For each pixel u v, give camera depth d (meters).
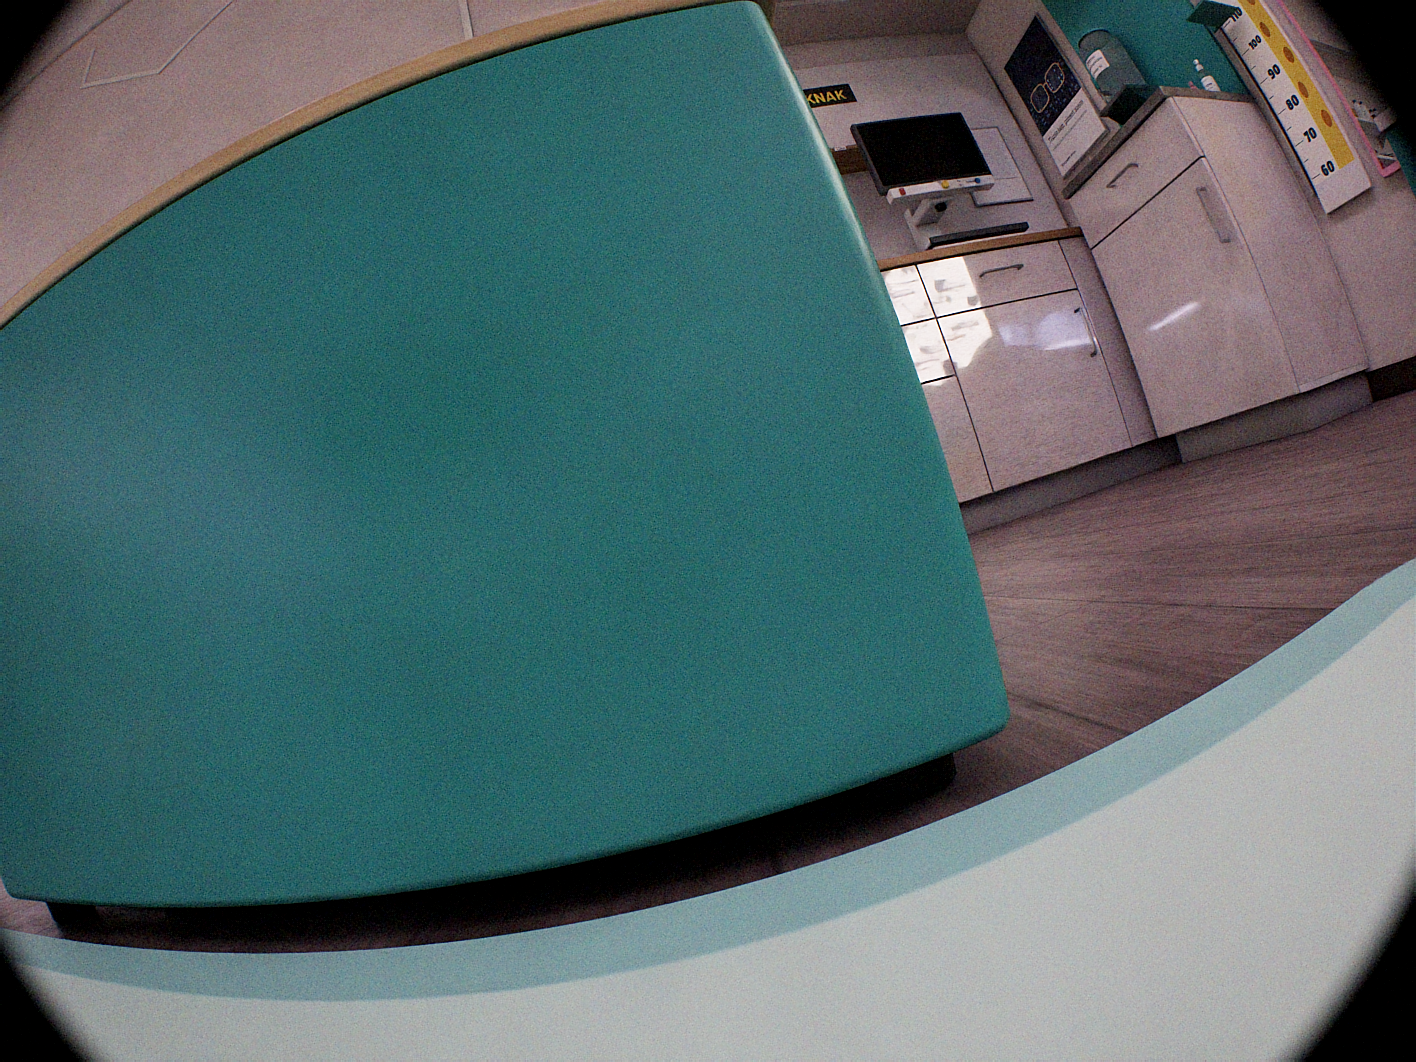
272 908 0.314
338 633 0.268
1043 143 2.528
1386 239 1.043
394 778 0.264
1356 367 1.262
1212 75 1.419
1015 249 2.026
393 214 0.279
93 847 0.258
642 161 0.281
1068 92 2.182
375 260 0.278
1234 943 0.107
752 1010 0.164
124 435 0.273
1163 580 0.513
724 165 0.281
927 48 2.665
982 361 2.000
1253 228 1.280
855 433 0.274
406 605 0.269
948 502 0.274
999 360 2.000
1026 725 0.326
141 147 2.245
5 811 0.257
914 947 0.172
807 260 0.279
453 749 0.265
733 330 0.276
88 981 0.193
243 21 2.291
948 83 2.628
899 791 0.288
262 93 2.255
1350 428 0.965
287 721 0.265
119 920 0.289
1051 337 2.008
